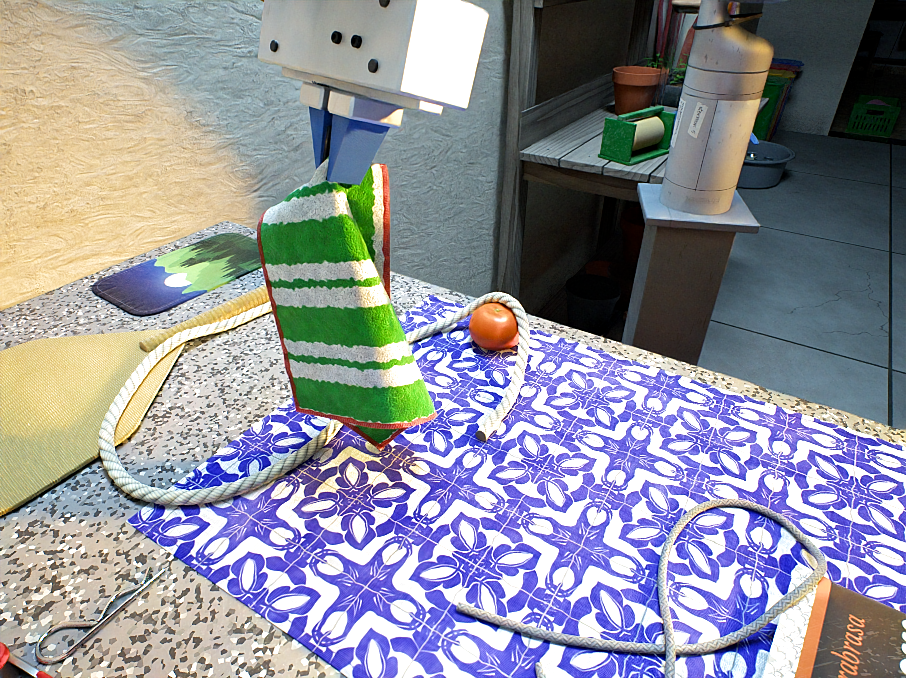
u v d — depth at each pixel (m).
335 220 0.339
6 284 0.629
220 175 0.816
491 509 0.405
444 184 1.324
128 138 0.693
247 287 0.670
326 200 0.336
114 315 0.618
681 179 0.760
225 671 0.314
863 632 0.300
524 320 0.540
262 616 0.340
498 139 1.478
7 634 0.331
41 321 0.608
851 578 0.361
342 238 0.343
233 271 0.697
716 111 0.701
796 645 0.307
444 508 0.405
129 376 0.515
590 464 0.441
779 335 2.200
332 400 0.396
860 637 0.298
